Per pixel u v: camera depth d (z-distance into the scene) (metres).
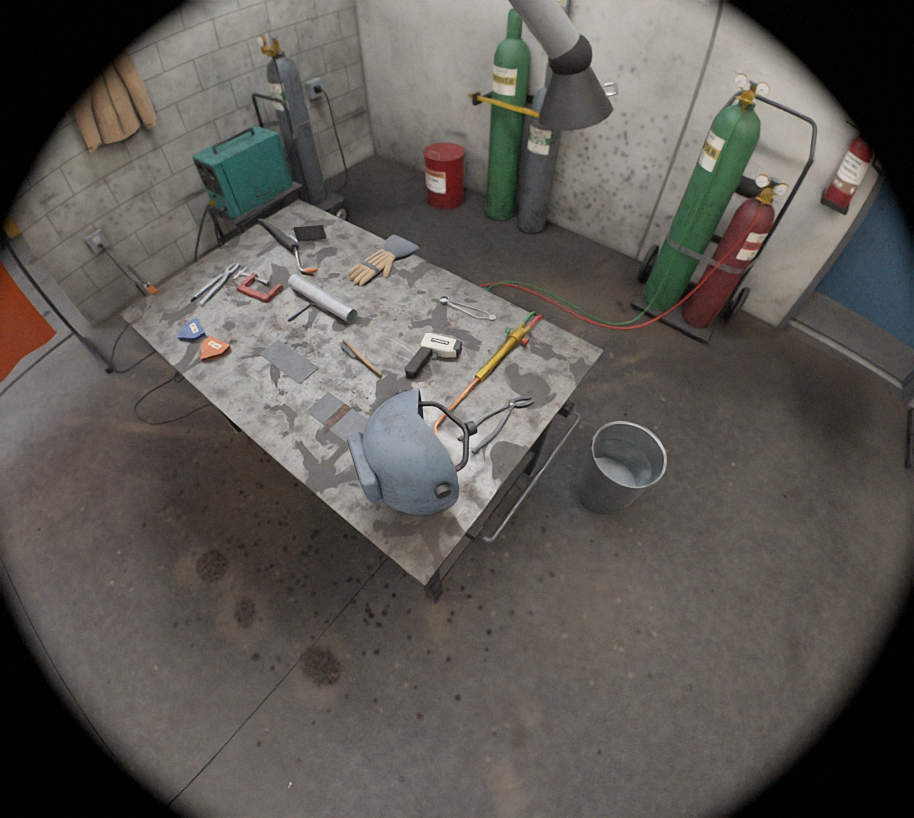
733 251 2.082
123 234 2.485
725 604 1.708
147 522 1.901
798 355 2.491
